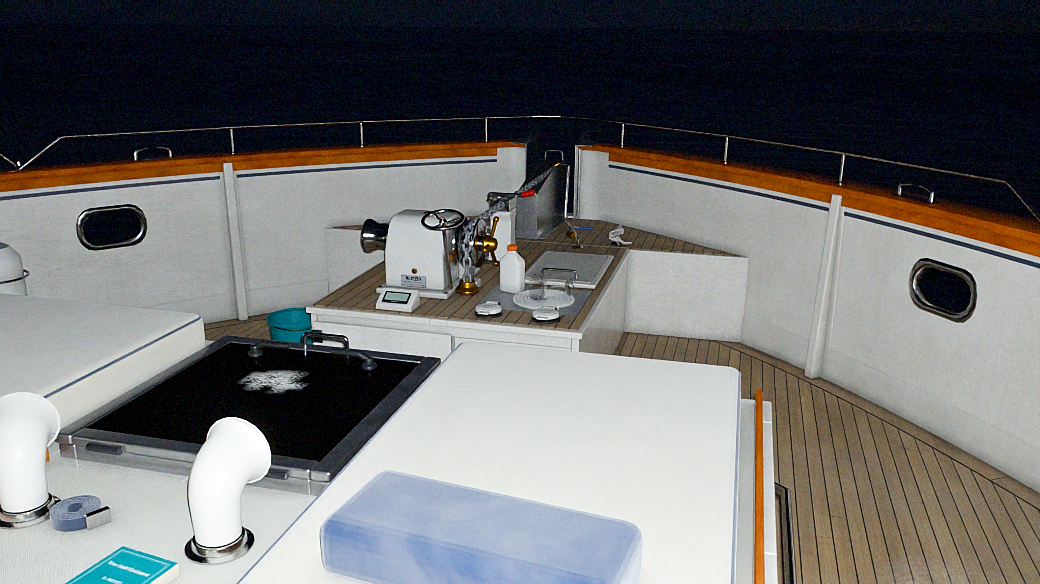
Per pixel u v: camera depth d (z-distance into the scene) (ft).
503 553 3.964
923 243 11.079
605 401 6.384
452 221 11.358
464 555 3.974
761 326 13.970
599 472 5.363
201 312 15.016
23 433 5.432
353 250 15.796
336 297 11.725
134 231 14.235
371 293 11.915
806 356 13.225
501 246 13.461
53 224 13.272
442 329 10.999
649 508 4.966
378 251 15.673
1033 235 9.547
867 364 12.189
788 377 13.016
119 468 6.193
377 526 4.172
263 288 15.540
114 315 8.168
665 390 6.588
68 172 13.183
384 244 12.236
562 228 15.884
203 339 8.292
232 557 5.115
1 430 5.410
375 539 4.121
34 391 6.467
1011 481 10.053
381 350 11.245
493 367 7.003
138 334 7.674
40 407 5.646
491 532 4.127
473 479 5.266
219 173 14.622
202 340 8.275
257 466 5.266
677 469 5.408
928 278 11.346
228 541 5.139
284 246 15.550
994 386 10.292
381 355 7.814
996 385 10.264
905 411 11.627
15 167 13.073
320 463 5.876
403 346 11.145
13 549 5.201
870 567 8.426
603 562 3.905
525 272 13.007
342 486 5.173
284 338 12.826
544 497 5.071
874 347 12.036
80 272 13.684
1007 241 9.925
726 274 14.176
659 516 4.885
